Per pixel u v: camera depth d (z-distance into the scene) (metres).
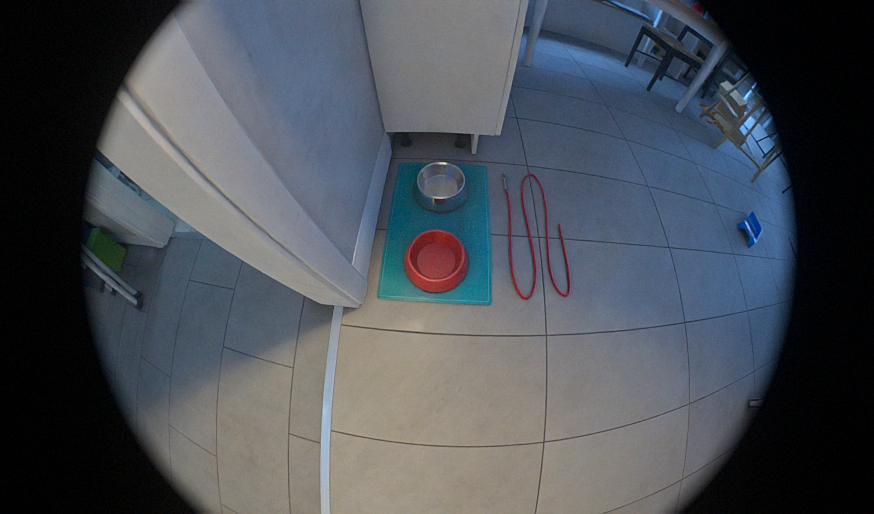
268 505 0.394
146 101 0.082
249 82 0.197
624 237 0.757
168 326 0.609
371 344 0.629
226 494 0.380
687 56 0.897
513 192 0.827
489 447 0.514
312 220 0.377
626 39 1.453
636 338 0.612
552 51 1.399
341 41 0.383
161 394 0.491
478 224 0.770
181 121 0.120
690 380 0.528
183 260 0.727
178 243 0.761
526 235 0.759
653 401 0.521
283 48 0.233
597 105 1.099
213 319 0.637
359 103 0.549
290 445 0.496
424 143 0.925
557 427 0.525
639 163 0.919
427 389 0.582
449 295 0.680
